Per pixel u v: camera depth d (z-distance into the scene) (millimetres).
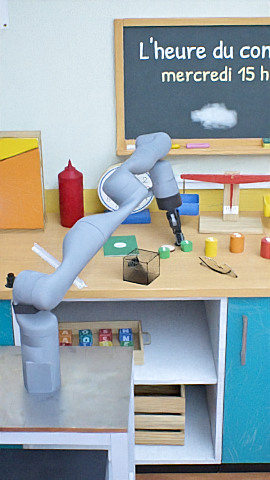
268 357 2530
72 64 2736
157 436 2738
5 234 2779
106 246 2669
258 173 2898
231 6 2660
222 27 2673
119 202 2295
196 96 2768
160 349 2736
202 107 2784
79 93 2777
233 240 2610
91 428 2010
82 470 2334
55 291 2033
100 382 2187
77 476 2311
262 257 2593
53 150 2860
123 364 2266
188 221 2867
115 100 2787
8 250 2662
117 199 2291
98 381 2192
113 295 2415
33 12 2665
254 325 2482
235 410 2611
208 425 2857
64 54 2722
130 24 2661
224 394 2587
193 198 2825
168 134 2823
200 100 2774
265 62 2721
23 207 2732
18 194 2712
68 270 2074
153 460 2693
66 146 2854
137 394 3009
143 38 2687
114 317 2935
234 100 2774
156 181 2591
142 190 2292
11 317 2468
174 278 2469
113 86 2767
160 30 2677
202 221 2826
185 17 2664
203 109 2787
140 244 2695
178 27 2673
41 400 2116
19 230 2778
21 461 2372
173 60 2717
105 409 2078
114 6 2658
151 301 3041
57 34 2695
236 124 2809
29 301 2032
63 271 2060
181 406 2684
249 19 2656
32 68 2741
